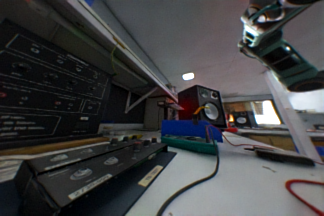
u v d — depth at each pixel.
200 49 1.183
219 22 0.863
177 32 0.969
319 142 1.708
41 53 0.254
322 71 0.365
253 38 0.254
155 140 0.221
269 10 0.119
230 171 0.147
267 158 0.210
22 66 0.213
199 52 1.233
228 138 0.494
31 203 0.066
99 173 0.091
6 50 0.207
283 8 0.112
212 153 0.216
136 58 0.457
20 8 0.263
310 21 0.833
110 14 0.789
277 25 0.159
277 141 1.711
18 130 0.209
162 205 0.080
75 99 0.312
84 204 0.079
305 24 0.859
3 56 0.203
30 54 0.237
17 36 0.222
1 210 0.072
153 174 0.127
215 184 0.114
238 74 1.745
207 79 1.976
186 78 1.947
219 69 1.603
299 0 0.089
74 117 0.304
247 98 3.000
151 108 1.061
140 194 0.092
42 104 0.245
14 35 0.218
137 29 0.950
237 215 0.076
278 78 0.404
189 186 0.106
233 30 0.932
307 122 2.269
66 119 0.285
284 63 0.346
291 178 0.132
